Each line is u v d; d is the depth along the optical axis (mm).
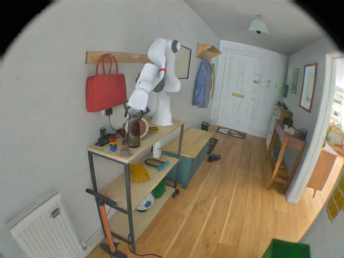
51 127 769
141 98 963
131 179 1427
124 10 874
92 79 826
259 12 1342
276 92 3707
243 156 3207
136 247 1420
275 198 2159
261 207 1996
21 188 647
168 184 2125
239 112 4323
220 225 1732
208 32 2662
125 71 1182
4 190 541
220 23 2259
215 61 3683
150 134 1290
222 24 2294
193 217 1815
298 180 1929
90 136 1076
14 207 605
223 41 3663
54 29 527
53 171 849
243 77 3908
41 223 700
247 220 1801
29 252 605
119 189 1319
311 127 1766
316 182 2003
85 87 903
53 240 793
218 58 3909
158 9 1191
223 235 1614
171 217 1792
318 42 1311
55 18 489
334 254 660
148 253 1380
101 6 694
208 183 2375
